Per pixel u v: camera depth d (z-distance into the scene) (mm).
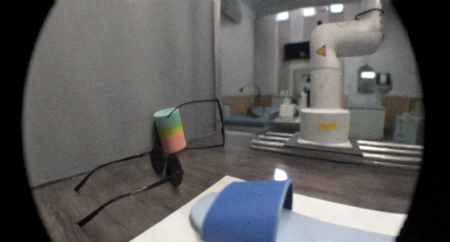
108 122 392
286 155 449
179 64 574
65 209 223
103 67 373
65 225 190
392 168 330
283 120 1339
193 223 200
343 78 4367
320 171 347
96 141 368
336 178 313
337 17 4229
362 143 462
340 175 323
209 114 736
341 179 307
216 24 692
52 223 187
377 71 3956
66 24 300
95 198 259
